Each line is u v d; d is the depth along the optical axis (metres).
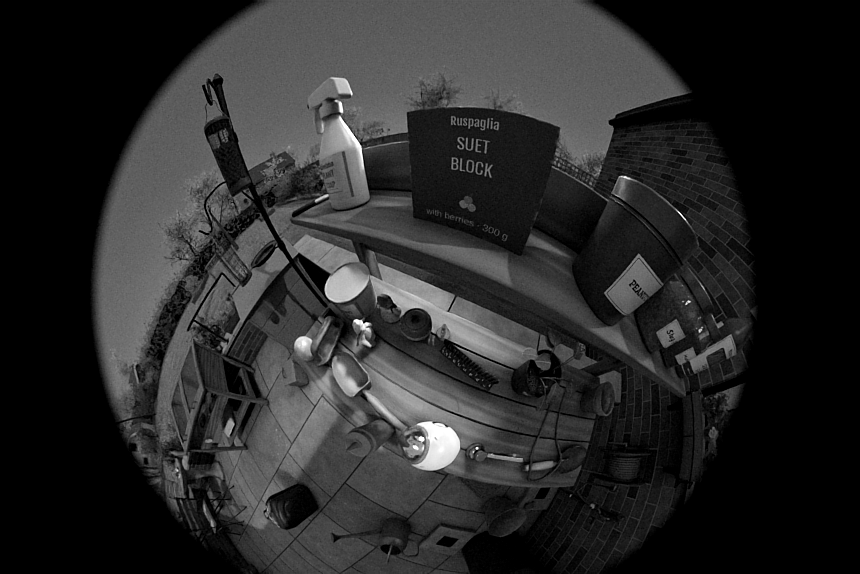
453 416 0.293
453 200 0.123
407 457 0.166
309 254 1.261
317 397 0.901
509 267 0.116
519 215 0.098
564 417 0.219
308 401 0.860
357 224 0.163
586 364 0.555
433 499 0.404
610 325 0.071
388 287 0.524
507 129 0.051
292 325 0.965
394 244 0.139
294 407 0.789
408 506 0.352
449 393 0.330
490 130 0.058
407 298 0.497
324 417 0.802
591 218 0.092
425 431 0.206
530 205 0.086
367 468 0.573
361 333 0.347
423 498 0.412
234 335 0.696
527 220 0.097
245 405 0.471
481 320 0.828
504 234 0.120
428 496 0.428
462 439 0.251
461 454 0.224
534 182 0.071
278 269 0.721
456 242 0.134
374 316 0.462
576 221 0.111
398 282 0.997
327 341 0.373
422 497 0.419
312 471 0.426
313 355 0.316
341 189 0.165
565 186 0.093
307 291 1.045
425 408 0.309
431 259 0.130
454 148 0.083
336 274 0.414
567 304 0.092
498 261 0.120
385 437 0.195
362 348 0.403
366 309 0.435
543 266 0.118
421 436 0.196
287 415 0.717
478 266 0.116
